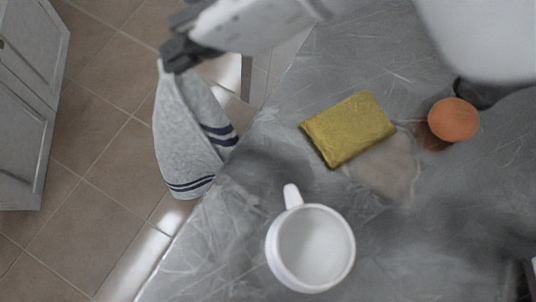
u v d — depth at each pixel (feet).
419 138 1.804
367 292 1.547
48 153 4.699
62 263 4.259
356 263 1.588
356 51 1.978
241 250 1.598
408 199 1.693
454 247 1.620
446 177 1.735
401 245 1.619
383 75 1.928
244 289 1.542
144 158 4.735
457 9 0.614
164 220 4.458
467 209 1.682
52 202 4.510
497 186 1.724
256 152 1.761
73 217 4.449
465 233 1.643
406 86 1.907
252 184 1.704
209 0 1.009
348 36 2.012
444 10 0.634
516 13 0.580
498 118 1.851
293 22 1.043
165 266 1.568
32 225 4.407
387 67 1.946
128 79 5.145
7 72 3.870
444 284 1.565
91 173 4.649
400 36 2.019
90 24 5.466
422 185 1.719
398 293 1.548
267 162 1.744
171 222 4.451
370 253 1.604
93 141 4.804
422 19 2.064
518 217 1.674
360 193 1.699
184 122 1.667
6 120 3.839
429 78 1.927
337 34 2.016
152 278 1.550
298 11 0.984
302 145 1.778
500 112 1.864
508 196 1.708
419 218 1.663
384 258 1.598
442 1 0.623
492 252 1.616
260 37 1.096
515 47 0.614
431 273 1.579
